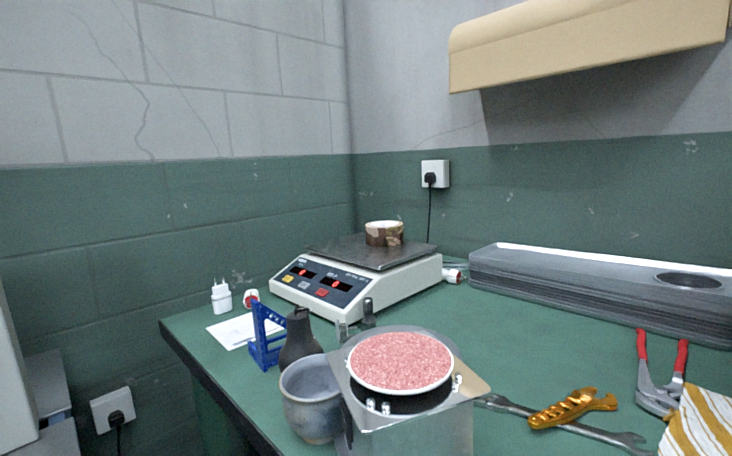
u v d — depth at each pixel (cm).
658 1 58.3
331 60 132.0
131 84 90.1
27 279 80.7
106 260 90.7
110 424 90.7
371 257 80.1
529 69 74.2
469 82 84.3
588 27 65.7
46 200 81.4
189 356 63.4
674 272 67.7
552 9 69.5
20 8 75.0
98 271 89.8
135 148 92.3
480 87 82.6
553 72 71.1
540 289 75.4
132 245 94.3
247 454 126.5
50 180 81.5
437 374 31.2
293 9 118.9
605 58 64.6
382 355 34.6
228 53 105.8
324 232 139.2
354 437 34.6
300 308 52.0
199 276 107.5
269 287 94.9
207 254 108.4
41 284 82.5
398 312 75.9
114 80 87.6
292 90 122.2
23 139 77.6
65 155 82.8
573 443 40.2
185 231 103.2
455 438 31.9
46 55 78.6
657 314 61.3
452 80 87.4
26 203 79.1
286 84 120.3
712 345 56.9
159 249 99.0
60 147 82.0
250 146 114.0
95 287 89.7
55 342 85.5
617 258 77.2
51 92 79.9
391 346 36.1
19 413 49.4
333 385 47.1
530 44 73.3
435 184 112.9
